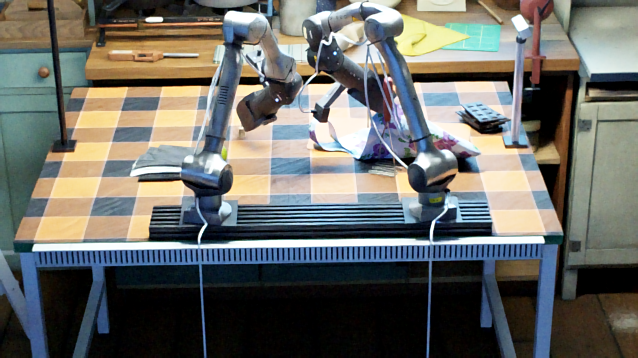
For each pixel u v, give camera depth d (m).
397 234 3.149
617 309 4.452
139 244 3.127
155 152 3.571
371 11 3.127
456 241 3.121
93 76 4.063
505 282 4.527
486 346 4.263
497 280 4.465
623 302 4.491
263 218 3.171
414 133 3.112
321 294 4.531
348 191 3.355
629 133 4.227
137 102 3.889
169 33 4.318
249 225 3.134
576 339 4.291
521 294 4.545
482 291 4.279
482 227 3.147
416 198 3.199
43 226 3.206
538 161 4.287
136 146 3.613
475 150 3.414
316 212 3.188
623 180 4.299
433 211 3.121
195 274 4.408
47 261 3.121
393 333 4.337
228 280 4.421
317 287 4.519
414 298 4.530
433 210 3.120
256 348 4.269
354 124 3.721
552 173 4.420
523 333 4.328
